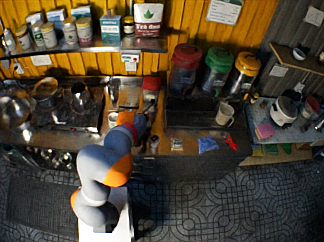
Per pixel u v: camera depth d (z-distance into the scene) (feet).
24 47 3.399
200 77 4.632
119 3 3.547
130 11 3.687
